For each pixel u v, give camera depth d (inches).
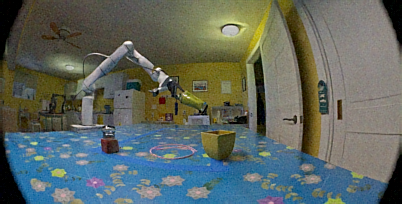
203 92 131.60
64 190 3.43
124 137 25.84
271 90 53.35
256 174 10.32
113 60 29.07
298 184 6.77
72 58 82.13
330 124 21.08
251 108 98.50
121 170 10.13
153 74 35.60
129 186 7.66
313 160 9.96
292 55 29.79
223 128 47.38
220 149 14.46
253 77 100.79
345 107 16.31
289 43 30.20
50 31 32.59
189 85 133.37
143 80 138.01
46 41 37.75
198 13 60.02
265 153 16.04
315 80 27.55
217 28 74.32
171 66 137.01
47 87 97.52
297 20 30.48
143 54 106.97
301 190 5.87
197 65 134.94
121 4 43.92
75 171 6.62
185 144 23.68
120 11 48.73
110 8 43.90
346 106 16.12
